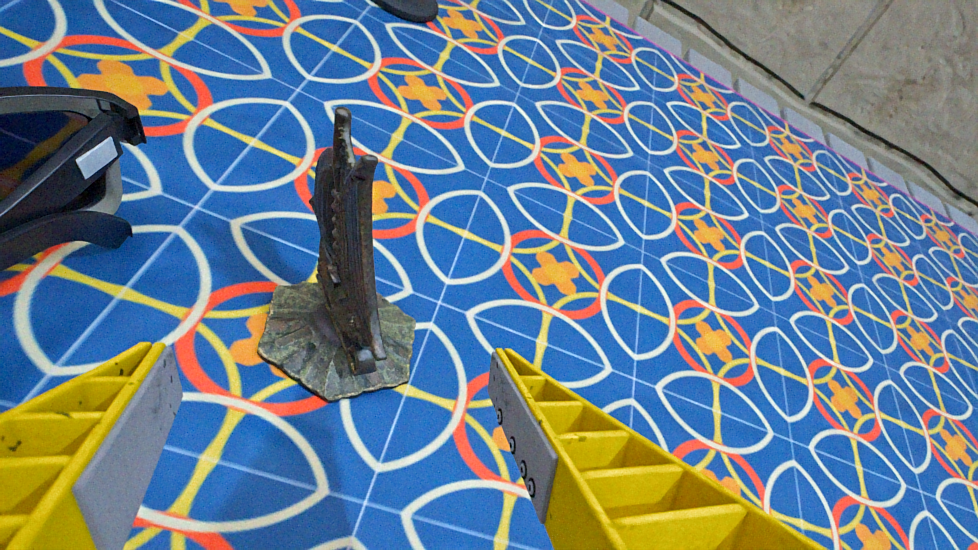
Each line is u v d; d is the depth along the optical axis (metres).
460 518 0.199
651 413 0.265
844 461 0.310
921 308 0.456
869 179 0.558
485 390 0.231
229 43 0.269
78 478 0.073
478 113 0.328
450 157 0.297
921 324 0.441
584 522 0.088
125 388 0.092
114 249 0.194
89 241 0.176
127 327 0.183
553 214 0.310
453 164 0.295
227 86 0.255
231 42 0.270
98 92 0.169
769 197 0.439
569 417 0.117
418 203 0.269
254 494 0.174
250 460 0.178
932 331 0.443
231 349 0.194
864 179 0.552
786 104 0.684
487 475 0.212
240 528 0.167
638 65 0.459
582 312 0.280
